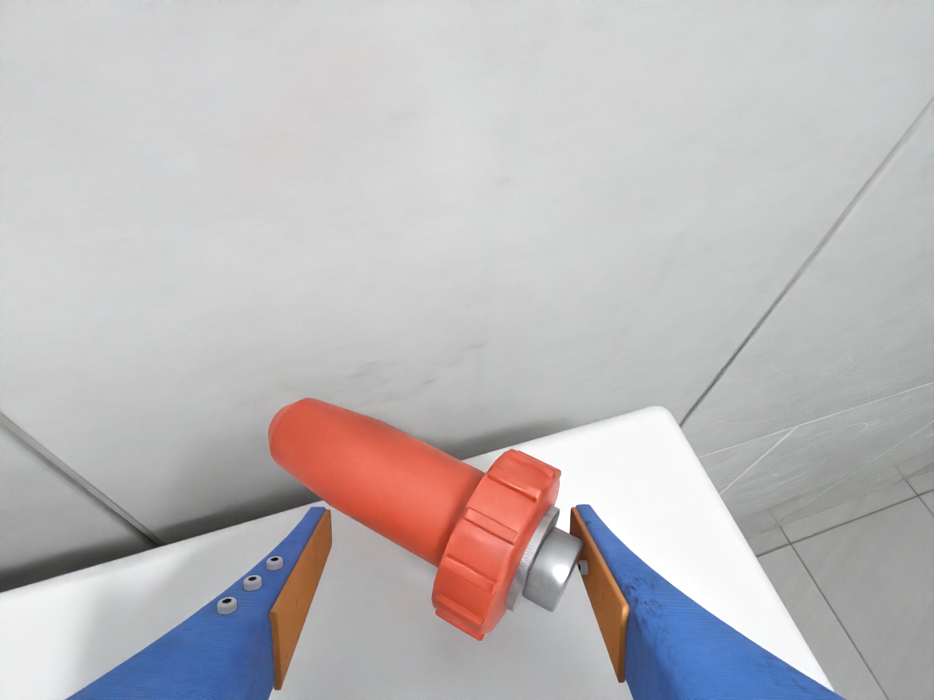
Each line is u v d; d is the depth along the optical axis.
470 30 0.121
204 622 0.085
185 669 0.075
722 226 0.210
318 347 0.189
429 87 0.128
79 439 0.187
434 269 0.177
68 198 0.121
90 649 0.147
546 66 0.133
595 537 0.115
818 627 0.974
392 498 0.116
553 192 0.167
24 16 0.094
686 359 0.297
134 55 0.104
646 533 0.174
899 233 0.260
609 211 0.182
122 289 0.145
